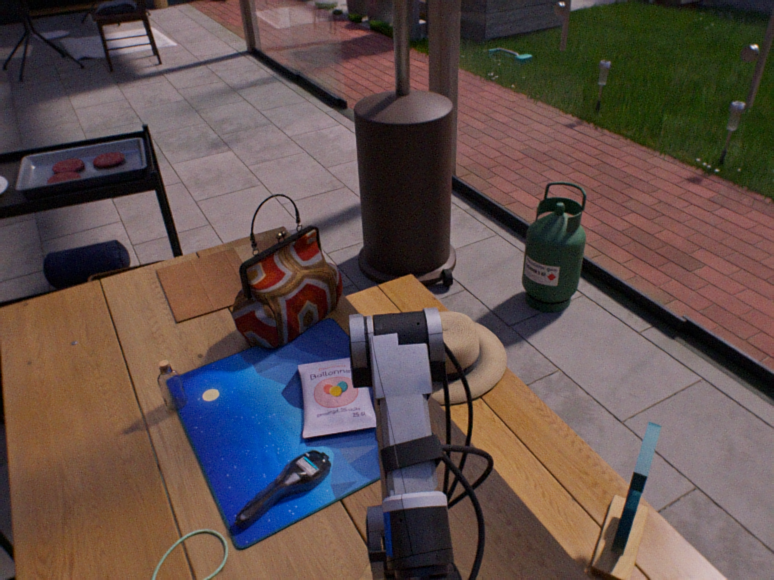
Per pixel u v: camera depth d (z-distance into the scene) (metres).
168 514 0.967
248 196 3.543
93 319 1.381
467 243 3.045
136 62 5.903
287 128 4.378
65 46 6.417
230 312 1.398
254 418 1.119
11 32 7.118
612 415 2.118
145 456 1.062
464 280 2.791
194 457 1.056
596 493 1.319
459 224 3.198
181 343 1.302
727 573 1.651
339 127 4.357
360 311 1.862
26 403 1.176
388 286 1.961
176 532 0.942
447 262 2.837
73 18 7.613
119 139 2.214
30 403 1.175
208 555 0.908
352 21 6.936
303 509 0.962
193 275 1.502
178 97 5.018
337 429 1.078
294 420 1.112
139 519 0.962
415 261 2.711
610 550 1.193
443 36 3.155
